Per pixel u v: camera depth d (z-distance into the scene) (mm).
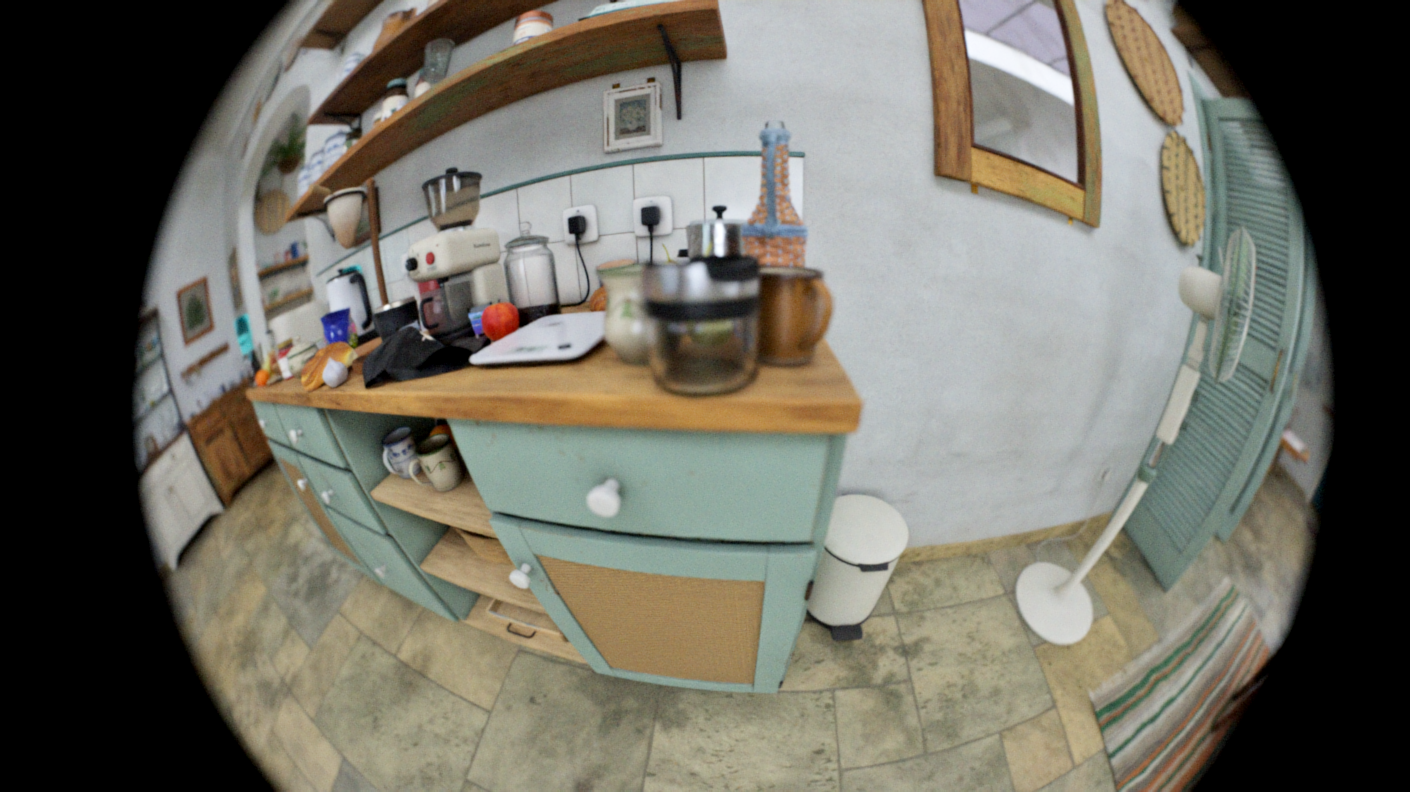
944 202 592
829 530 802
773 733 617
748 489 343
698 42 416
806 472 329
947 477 922
